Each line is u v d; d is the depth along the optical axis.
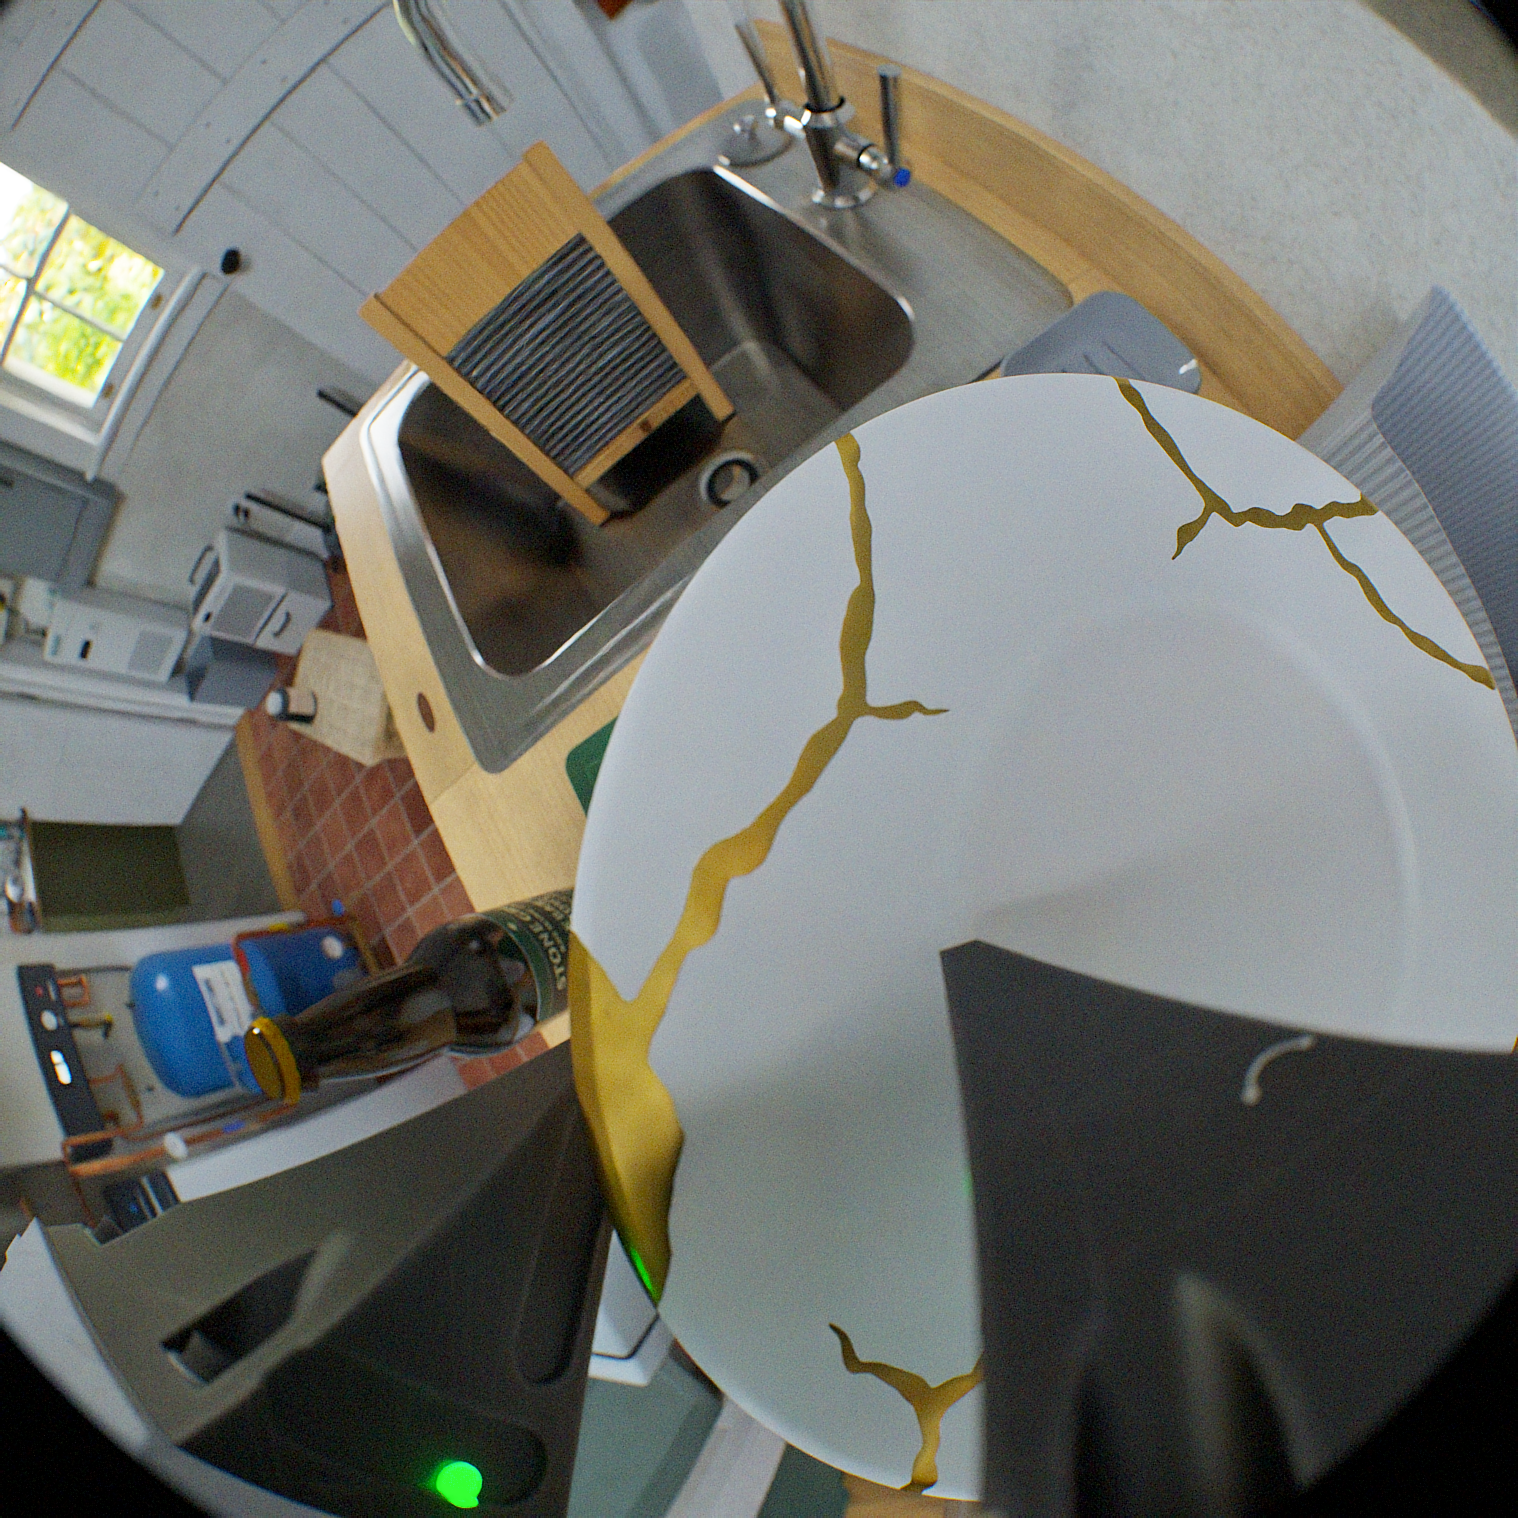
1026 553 0.076
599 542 0.680
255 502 1.403
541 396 0.531
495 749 0.381
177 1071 0.756
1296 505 0.072
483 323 0.449
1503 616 0.115
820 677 0.068
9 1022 0.394
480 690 0.393
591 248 0.447
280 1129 0.823
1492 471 0.096
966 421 0.081
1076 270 0.311
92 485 0.951
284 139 0.684
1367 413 0.096
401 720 0.417
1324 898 0.051
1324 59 0.068
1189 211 0.214
